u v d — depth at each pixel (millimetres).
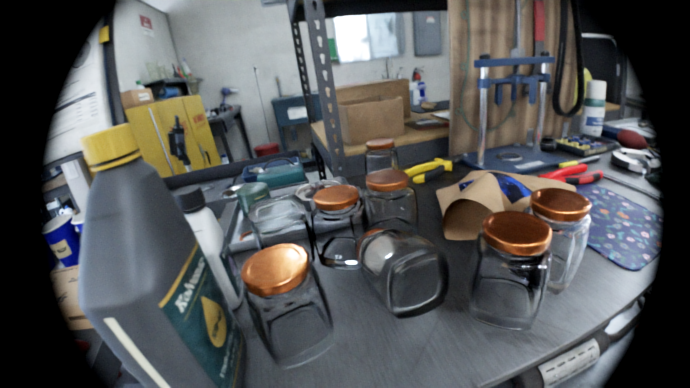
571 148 645
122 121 406
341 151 719
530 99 550
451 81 628
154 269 157
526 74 664
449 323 276
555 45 648
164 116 1346
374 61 3523
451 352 246
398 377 232
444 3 1168
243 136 3510
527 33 618
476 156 678
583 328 238
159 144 1335
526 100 696
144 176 175
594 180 495
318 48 605
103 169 163
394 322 287
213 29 2923
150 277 153
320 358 260
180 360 169
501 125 708
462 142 700
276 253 253
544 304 275
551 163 582
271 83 3334
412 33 3482
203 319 199
